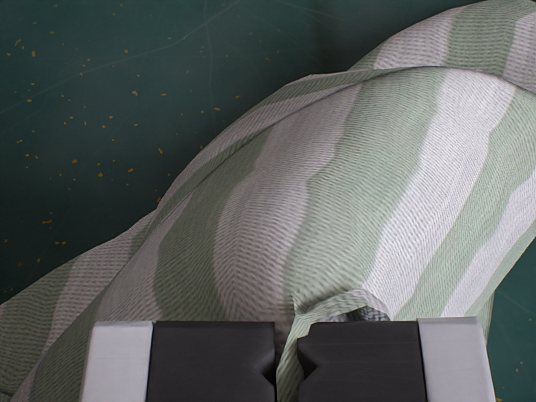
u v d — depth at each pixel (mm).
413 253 158
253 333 125
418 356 122
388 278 150
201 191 169
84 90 251
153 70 251
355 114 170
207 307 142
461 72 190
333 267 138
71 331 162
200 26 253
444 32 234
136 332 125
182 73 251
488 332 235
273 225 141
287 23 252
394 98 176
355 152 159
